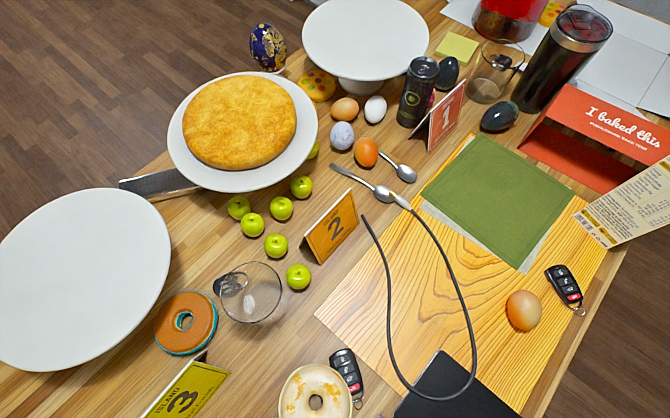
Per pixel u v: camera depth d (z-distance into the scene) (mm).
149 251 420
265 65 587
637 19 749
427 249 526
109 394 446
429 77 521
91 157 1729
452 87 682
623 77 685
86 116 1852
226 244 538
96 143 1769
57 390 449
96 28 2185
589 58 522
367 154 565
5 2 2322
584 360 1277
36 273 410
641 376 1251
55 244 426
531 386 440
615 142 502
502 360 454
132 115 1851
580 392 1230
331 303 491
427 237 535
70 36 2153
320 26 607
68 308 391
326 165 602
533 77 584
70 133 1801
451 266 513
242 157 450
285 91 504
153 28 2177
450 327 474
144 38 2135
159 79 1971
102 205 450
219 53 2063
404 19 613
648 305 1364
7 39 2149
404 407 427
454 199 562
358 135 631
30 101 1908
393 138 627
